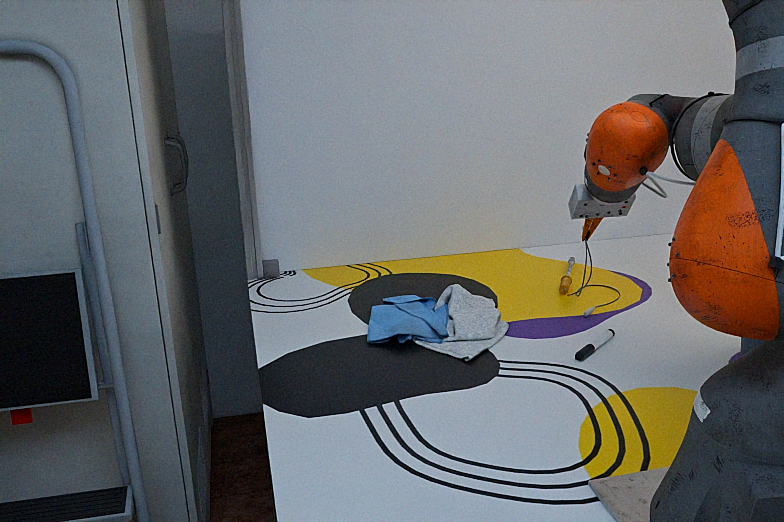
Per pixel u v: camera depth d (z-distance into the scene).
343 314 1.646
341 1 1.724
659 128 1.220
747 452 0.837
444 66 1.826
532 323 1.579
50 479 1.667
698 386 1.315
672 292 1.717
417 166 1.894
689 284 0.814
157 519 1.757
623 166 1.227
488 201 1.967
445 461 1.127
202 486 1.995
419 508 1.026
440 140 1.884
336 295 1.749
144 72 1.558
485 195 1.960
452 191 1.936
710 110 1.083
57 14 1.368
